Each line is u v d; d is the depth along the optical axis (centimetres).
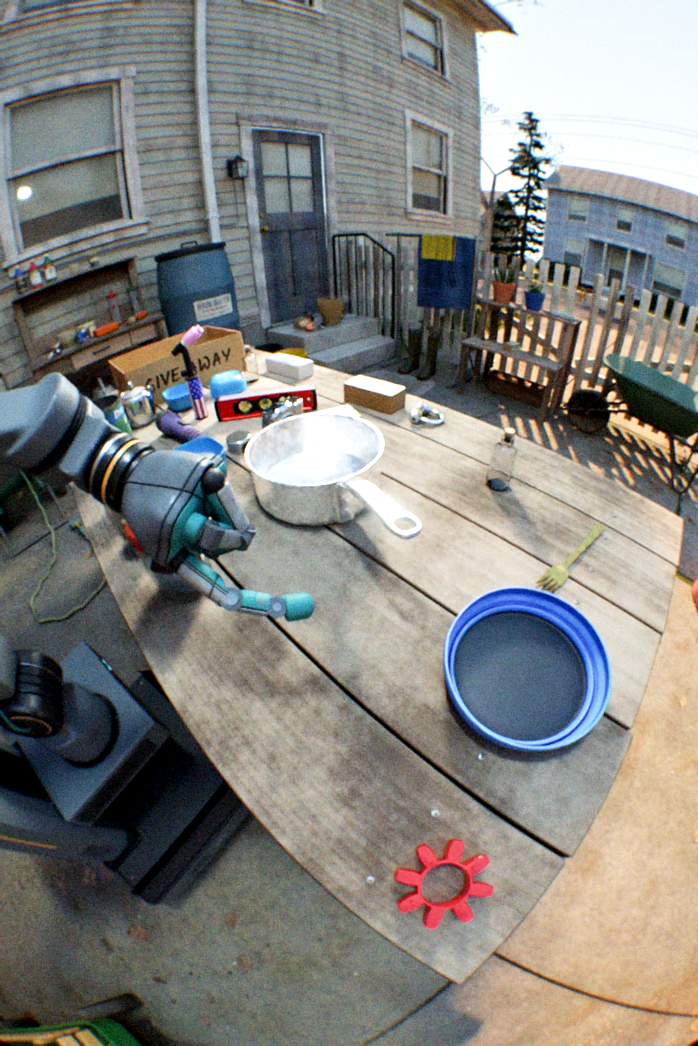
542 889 17.1
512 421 238.7
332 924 55.9
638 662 31.6
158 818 58.8
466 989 36.0
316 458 62.4
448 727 29.8
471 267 240.9
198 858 58.1
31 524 177.1
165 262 188.5
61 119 93.9
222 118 167.8
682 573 131.1
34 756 45.4
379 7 123.9
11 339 165.8
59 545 162.5
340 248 327.4
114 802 59.8
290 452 62.4
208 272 199.8
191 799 63.4
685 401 175.4
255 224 250.9
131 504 22.7
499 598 38.1
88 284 184.5
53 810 37.9
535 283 209.7
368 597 41.5
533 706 29.9
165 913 53.1
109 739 50.4
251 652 36.6
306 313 325.1
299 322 307.9
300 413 64.8
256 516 52.6
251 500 55.5
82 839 39.5
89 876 55.8
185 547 25.9
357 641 37.3
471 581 42.4
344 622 39.1
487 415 245.2
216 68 127.8
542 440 219.4
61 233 175.2
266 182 239.5
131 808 59.5
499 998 31.2
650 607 36.7
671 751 76.5
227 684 33.8
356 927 55.1
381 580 43.3
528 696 30.7
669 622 113.8
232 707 31.9
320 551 47.1
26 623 124.6
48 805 37.9
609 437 224.9
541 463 60.6
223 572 45.0
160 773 67.3
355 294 363.8
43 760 45.3
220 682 33.9
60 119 93.3
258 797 25.5
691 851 47.5
